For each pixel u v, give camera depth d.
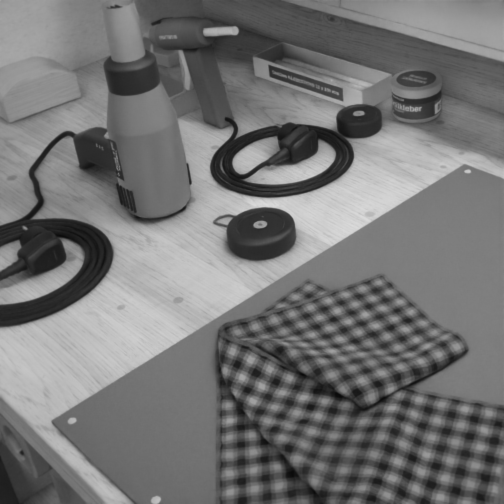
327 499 0.673
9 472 1.720
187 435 0.763
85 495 0.757
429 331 0.837
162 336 0.881
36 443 0.809
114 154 1.016
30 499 1.656
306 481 0.696
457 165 1.093
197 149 1.196
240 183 1.099
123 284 0.960
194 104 1.308
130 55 0.960
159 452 0.750
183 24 1.186
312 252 0.973
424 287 0.896
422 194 1.039
